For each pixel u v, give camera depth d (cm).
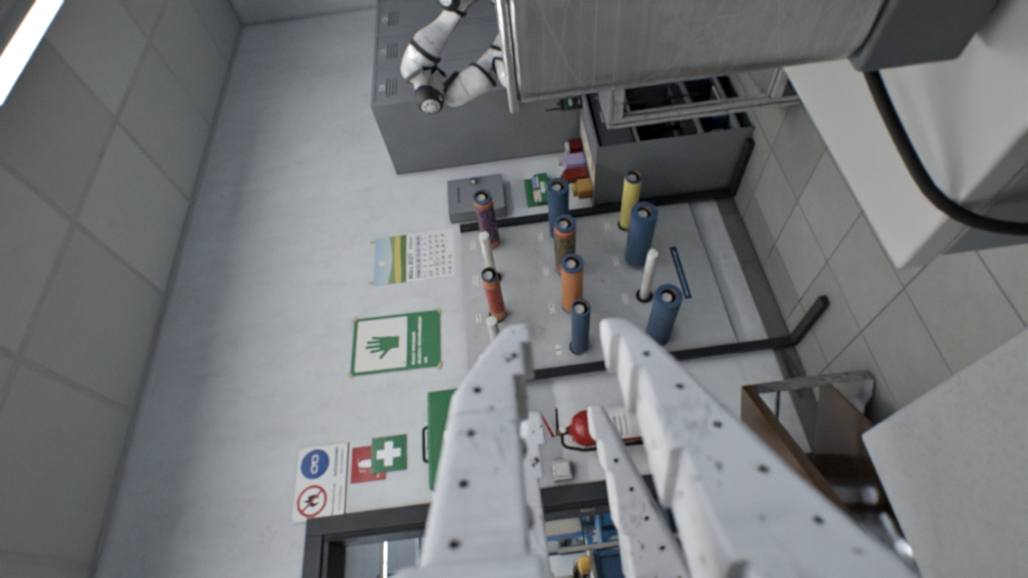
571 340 245.3
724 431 8.9
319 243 297.9
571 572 885.4
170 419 250.7
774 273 256.1
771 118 238.8
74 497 213.5
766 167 249.8
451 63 290.7
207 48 358.6
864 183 35.3
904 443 41.0
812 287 223.5
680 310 256.7
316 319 272.8
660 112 208.4
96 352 234.3
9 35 204.2
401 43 303.4
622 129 263.0
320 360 260.7
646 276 244.2
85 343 229.1
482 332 258.7
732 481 8.1
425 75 199.9
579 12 21.3
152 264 277.8
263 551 218.0
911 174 28.6
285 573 213.2
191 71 336.3
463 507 8.1
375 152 331.3
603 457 18.0
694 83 285.3
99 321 238.3
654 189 285.4
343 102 358.0
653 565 17.3
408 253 289.6
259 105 363.2
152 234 280.8
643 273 268.8
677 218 284.7
